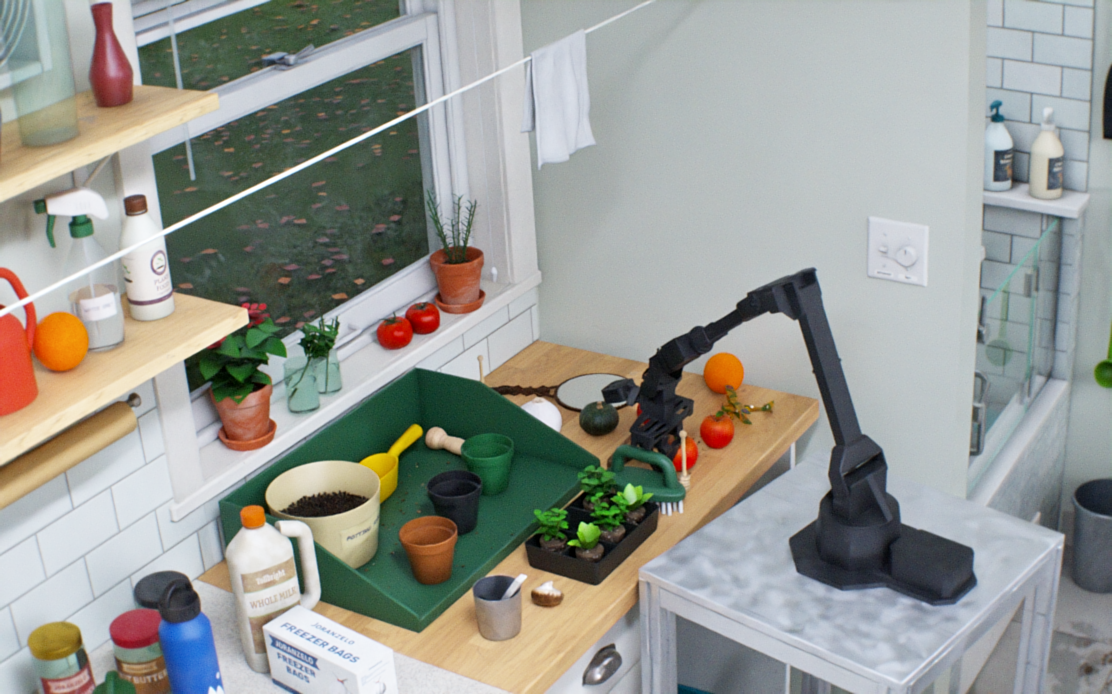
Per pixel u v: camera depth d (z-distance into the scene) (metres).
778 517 2.523
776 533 2.479
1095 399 3.894
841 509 2.345
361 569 2.525
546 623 2.367
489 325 3.128
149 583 2.336
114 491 2.341
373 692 2.145
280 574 2.239
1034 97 3.672
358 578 2.385
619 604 2.417
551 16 2.994
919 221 2.738
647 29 2.891
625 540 2.488
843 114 2.740
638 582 2.458
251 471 2.586
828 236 2.852
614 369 3.142
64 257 2.187
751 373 3.062
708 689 3.389
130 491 2.370
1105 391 3.869
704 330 2.490
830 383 2.324
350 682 2.126
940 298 2.773
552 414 2.853
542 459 2.819
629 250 3.108
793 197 2.861
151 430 2.387
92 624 2.344
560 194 3.147
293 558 2.256
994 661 3.662
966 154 2.638
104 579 2.352
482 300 3.064
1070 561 4.019
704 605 2.336
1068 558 4.033
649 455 2.619
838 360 2.336
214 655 2.102
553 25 3.000
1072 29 3.549
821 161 2.801
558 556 2.460
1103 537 3.789
